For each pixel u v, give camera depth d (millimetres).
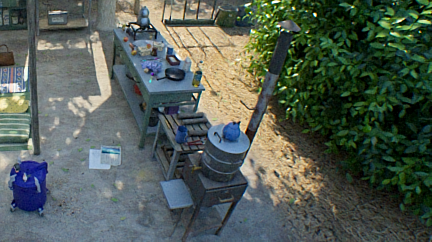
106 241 2627
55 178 3220
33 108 3162
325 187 2957
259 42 4713
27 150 3551
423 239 2455
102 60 5233
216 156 2179
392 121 2891
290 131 3740
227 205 2883
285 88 3734
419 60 2306
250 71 4573
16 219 2809
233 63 4867
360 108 2667
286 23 1825
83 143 3646
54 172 3286
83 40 5838
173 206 2369
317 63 3353
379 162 2810
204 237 2618
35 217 2831
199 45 5732
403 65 2416
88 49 5547
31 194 2701
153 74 3406
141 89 3440
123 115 4065
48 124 3921
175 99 3270
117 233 2691
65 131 3816
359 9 2898
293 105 3551
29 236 2666
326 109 3349
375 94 2657
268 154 3425
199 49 5592
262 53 4550
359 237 2477
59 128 3861
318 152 3407
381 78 2417
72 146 3605
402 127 2619
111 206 2932
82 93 4467
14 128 3704
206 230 2673
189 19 6567
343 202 2788
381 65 2689
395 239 2455
